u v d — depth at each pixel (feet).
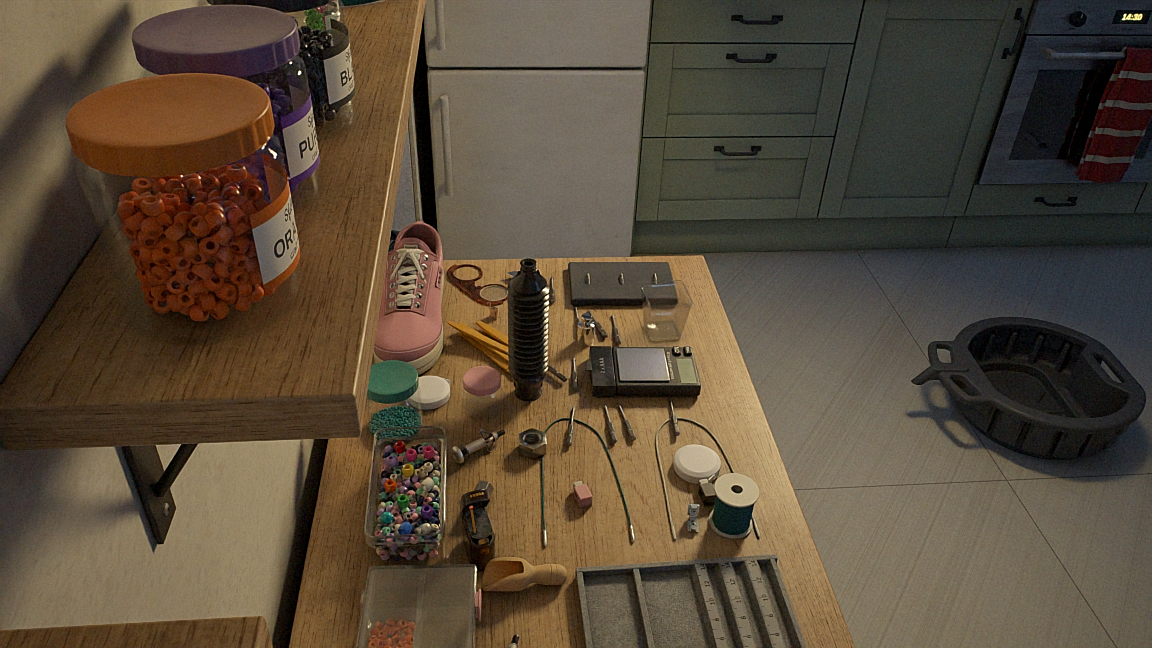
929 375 7.510
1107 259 10.086
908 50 8.609
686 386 3.563
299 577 3.100
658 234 9.703
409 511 2.929
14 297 1.296
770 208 9.470
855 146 9.160
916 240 10.061
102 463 1.572
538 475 3.222
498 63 7.990
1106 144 9.021
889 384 8.145
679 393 3.580
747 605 2.780
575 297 4.080
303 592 2.782
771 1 8.188
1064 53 8.467
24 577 1.303
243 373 1.280
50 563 1.380
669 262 4.426
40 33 1.392
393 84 2.184
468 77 8.040
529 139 8.443
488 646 2.650
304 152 1.616
